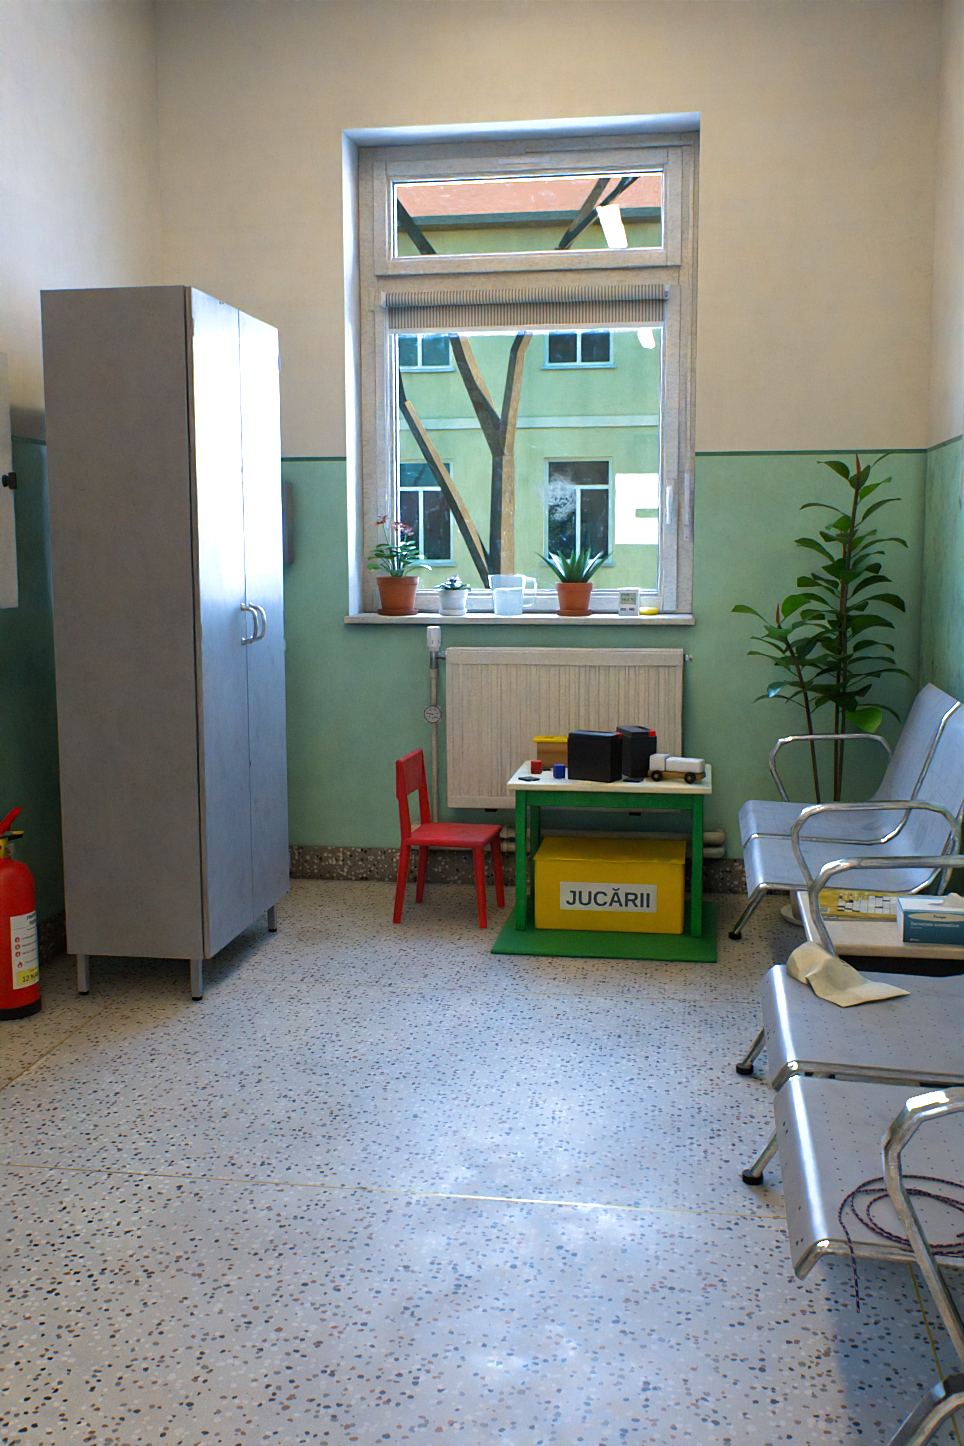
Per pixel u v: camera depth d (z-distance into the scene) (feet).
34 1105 10.204
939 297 14.659
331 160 15.948
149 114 15.936
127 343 11.812
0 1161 9.283
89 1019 12.037
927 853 10.920
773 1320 7.356
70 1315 7.431
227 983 13.003
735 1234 8.268
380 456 16.931
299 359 16.284
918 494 15.410
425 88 15.691
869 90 14.983
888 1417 6.540
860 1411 6.586
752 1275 7.807
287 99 15.941
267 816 13.954
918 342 15.218
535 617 16.134
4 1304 7.541
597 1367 6.945
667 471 16.431
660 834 16.126
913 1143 6.110
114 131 15.011
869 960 9.019
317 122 15.920
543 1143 9.526
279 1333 7.254
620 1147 9.459
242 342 12.980
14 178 12.874
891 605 15.599
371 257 16.728
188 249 16.327
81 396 11.930
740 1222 8.413
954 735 11.451
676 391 16.304
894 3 14.841
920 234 15.081
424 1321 7.360
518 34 15.467
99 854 12.419
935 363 14.849
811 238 15.256
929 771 11.899
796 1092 6.656
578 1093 10.385
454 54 15.598
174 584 12.007
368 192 16.640
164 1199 8.737
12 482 11.791
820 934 8.636
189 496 11.895
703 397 15.636
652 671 15.679
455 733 16.114
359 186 16.648
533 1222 8.424
